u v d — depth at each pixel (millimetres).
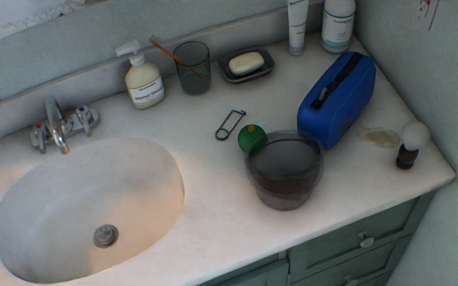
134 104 1063
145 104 1064
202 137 1045
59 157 1032
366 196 989
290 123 1065
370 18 1118
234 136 1047
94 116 1047
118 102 1086
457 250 1154
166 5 977
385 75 1161
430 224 1233
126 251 1078
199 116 1070
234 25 1075
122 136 1047
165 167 1091
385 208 1003
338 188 995
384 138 1053
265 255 947
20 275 964
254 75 1095
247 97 1096
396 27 1034
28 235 1062
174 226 952
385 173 1014
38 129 998
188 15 1023
